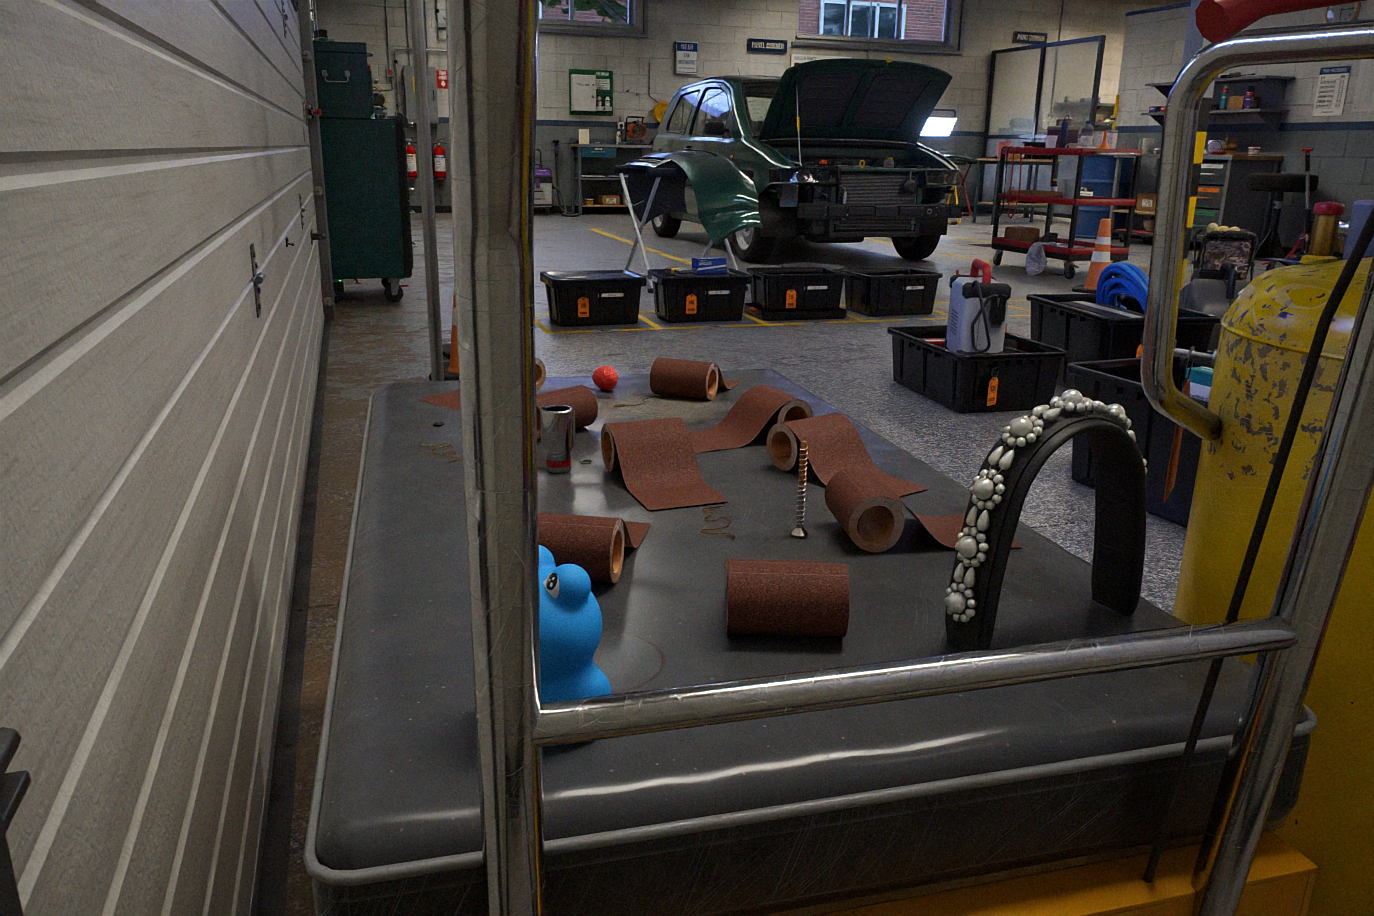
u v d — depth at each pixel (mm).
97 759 577
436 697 591
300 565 2091
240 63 1735
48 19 594
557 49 13015
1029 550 829
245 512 1333
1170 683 623
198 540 964
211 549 1035
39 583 503
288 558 1920
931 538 850
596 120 13416
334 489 2558
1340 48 606
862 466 1013
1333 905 778
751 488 970
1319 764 763
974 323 3404
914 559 805
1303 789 775
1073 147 7420
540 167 12998
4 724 442
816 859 542
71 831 521
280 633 1659
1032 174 14247
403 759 531
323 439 2989
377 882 480
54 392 552
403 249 5481
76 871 523
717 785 525
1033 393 3463
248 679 1237
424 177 1647
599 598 725
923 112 7948
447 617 692
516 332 349
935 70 7558
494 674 397
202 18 1284
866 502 801
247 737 1184
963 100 14955
